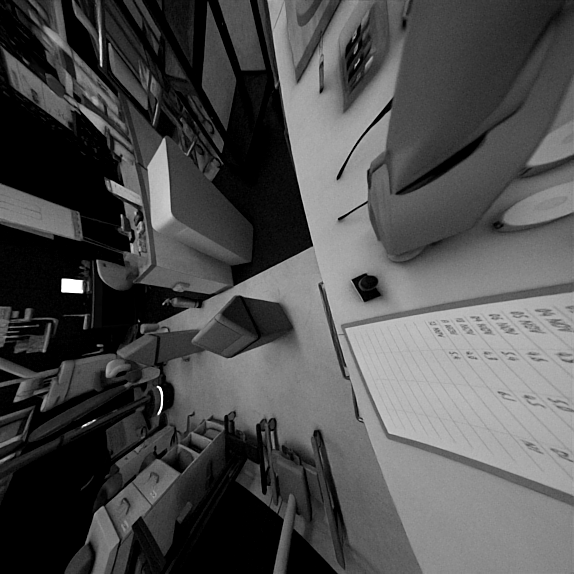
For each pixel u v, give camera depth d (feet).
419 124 0.438
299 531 3.728
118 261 13.328
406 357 0.791
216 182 7.102
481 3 0.352
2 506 6.888
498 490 0.694
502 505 0.694
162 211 3.238
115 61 4.727
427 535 0.792
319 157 1.148
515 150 0.444
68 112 9.420
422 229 0.554
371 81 1.004
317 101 1.189
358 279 0.895
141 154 4.305
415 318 0.778
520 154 0.445
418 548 0.810
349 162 1.024
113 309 12.232
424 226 0.547
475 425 0.696
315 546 3.539
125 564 3.428
